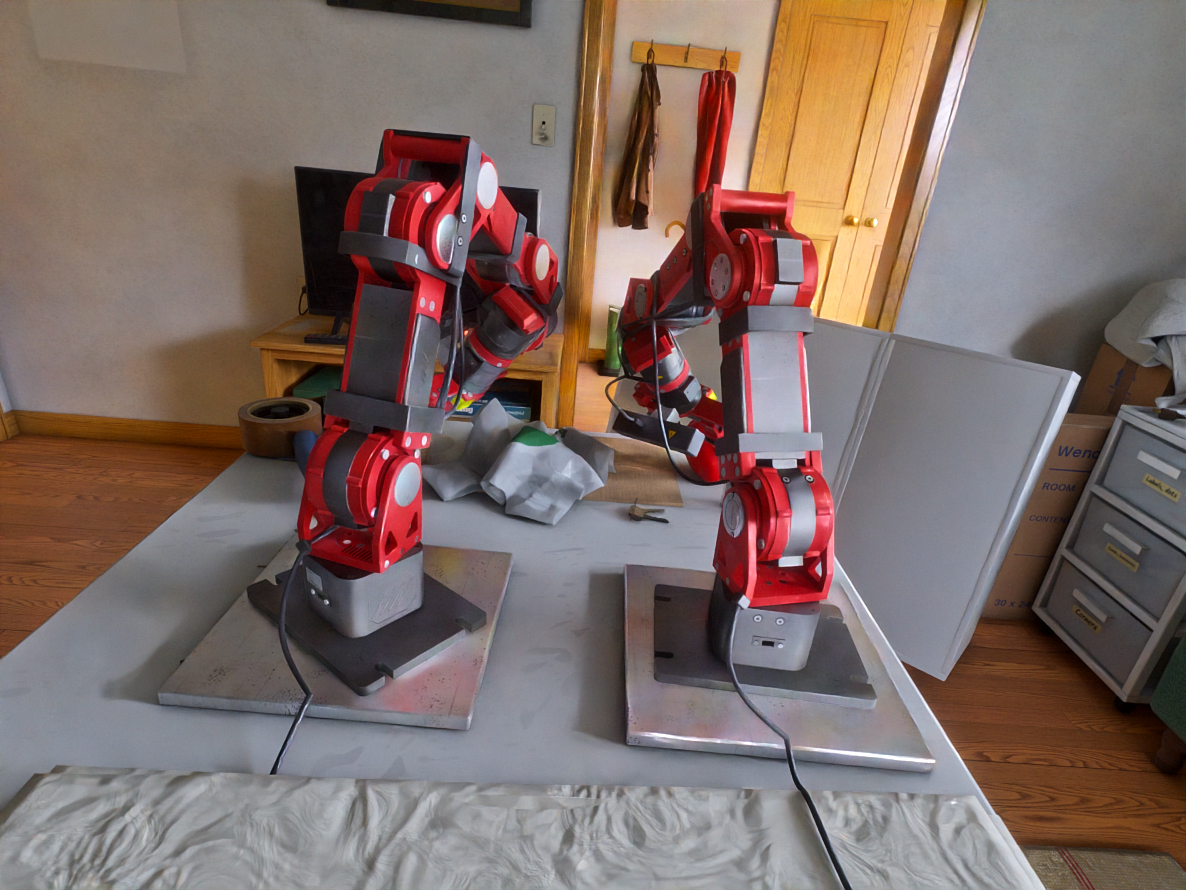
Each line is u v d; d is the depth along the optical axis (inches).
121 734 18.59
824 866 15.87
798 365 21.89
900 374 63.70
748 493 20.91
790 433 21.52
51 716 18.95
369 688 19.84
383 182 19.98
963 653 71.96
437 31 79.67
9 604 65.95
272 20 79.12
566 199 87.53
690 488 35.97
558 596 26.09
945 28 82.49
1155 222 89.46
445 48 80.39
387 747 18.93
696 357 77.05
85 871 14.34
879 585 66.24
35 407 98.99
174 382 97.54
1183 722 56.11
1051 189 87.60
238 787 16.42
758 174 144.54
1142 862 50.55
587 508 32.88
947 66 81.66
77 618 22.66
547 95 82.53
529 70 81.40
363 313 21.03
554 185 86.81
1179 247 90.84
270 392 81.86
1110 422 70.11
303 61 80.86
